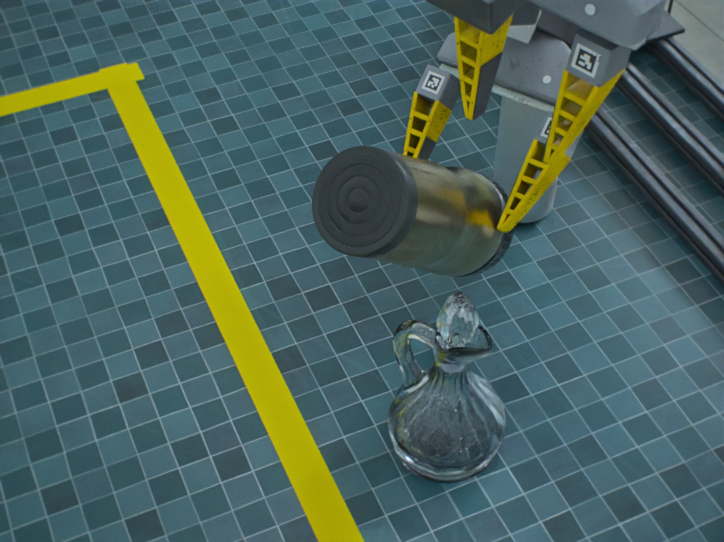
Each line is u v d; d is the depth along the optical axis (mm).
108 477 818
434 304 932
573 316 923
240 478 817
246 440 840
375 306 930
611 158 1050
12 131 1084
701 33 2713
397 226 665
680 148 1055
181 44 1180
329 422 851
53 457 830
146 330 913
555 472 820
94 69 1151
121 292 941
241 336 908
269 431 845
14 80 1138
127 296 938
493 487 812
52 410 859
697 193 1023
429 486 812
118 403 863
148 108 1107
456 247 741
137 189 1028
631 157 1027
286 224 996
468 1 475
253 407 860
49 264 963
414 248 699
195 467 823
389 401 864
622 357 893
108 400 865
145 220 1000
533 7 714
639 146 1068
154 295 939
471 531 787
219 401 864
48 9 1224
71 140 1075
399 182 666
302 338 907
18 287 945
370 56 1166
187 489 811
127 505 802
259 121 1094
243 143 1071
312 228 993
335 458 829
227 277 953
